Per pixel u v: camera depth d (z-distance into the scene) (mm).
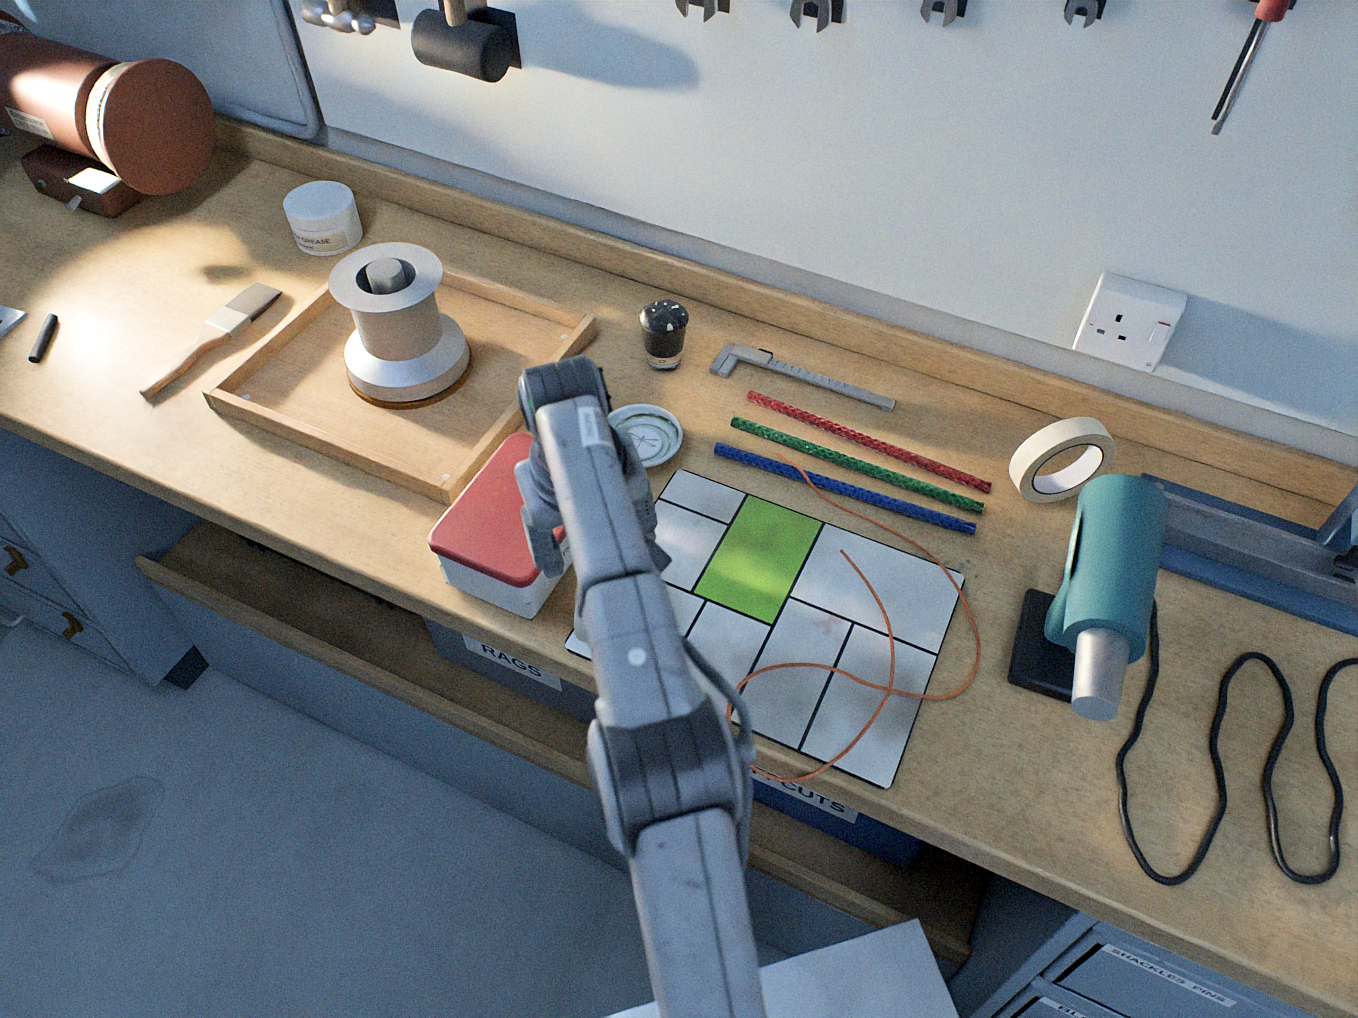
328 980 1575
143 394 1148
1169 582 1018
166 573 1642
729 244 1201
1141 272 995
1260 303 963
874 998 930
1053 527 1062
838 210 1099
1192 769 885
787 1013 920
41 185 1374
